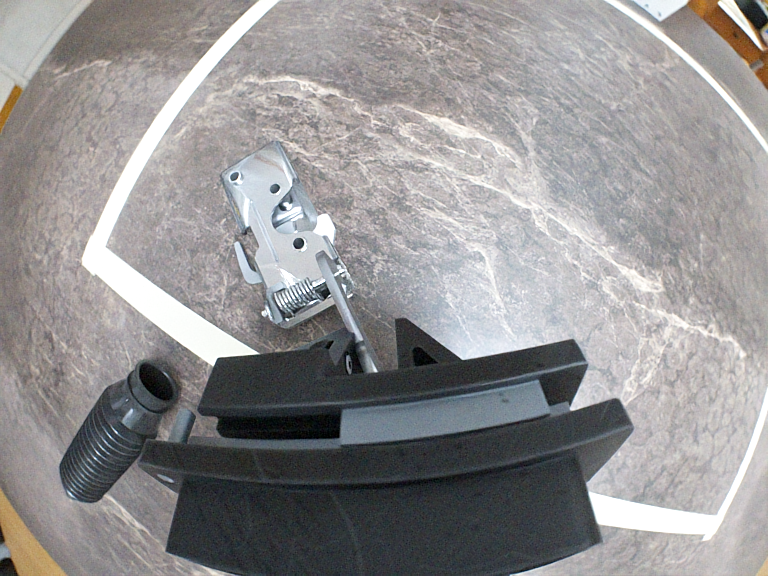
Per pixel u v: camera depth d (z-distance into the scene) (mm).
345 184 192
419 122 195
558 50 202
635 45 204
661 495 163
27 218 204
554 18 207
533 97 196
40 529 166
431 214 189
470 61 200
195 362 184
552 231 186
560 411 57
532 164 191
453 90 198
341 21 208
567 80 198
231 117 200
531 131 193
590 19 207
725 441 163
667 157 190
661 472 166
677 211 186
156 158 200
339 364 82
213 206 194
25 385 185
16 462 176
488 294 184
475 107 196
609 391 175
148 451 54
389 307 185
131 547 169
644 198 187
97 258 193
